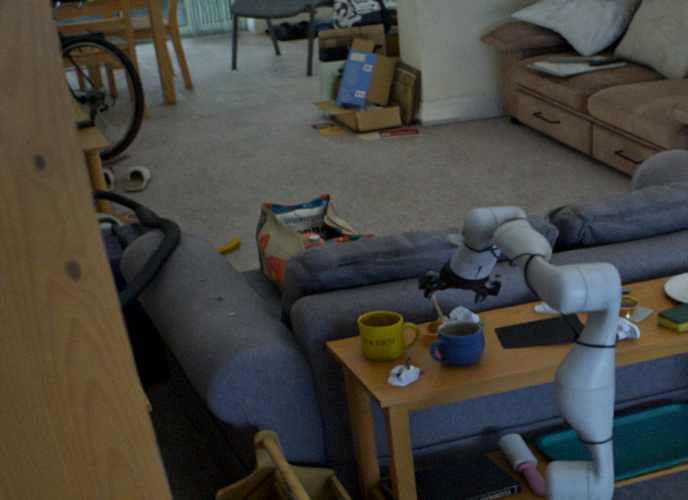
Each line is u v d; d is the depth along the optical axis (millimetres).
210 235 4541
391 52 5963
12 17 1025
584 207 2775
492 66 5750
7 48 1039
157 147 5583
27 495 1327
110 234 3386
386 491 2666
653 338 2469
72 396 1278
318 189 4980
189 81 6579
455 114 5806
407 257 2594
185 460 3118
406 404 2311
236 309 2682
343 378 2586
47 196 1139
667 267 2769
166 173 5227
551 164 5215
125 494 1381
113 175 5228
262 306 2763
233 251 4391
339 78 5782
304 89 6470
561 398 1977
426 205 4780
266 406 2564
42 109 1087
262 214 3184
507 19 5631
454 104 5775
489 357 2405
